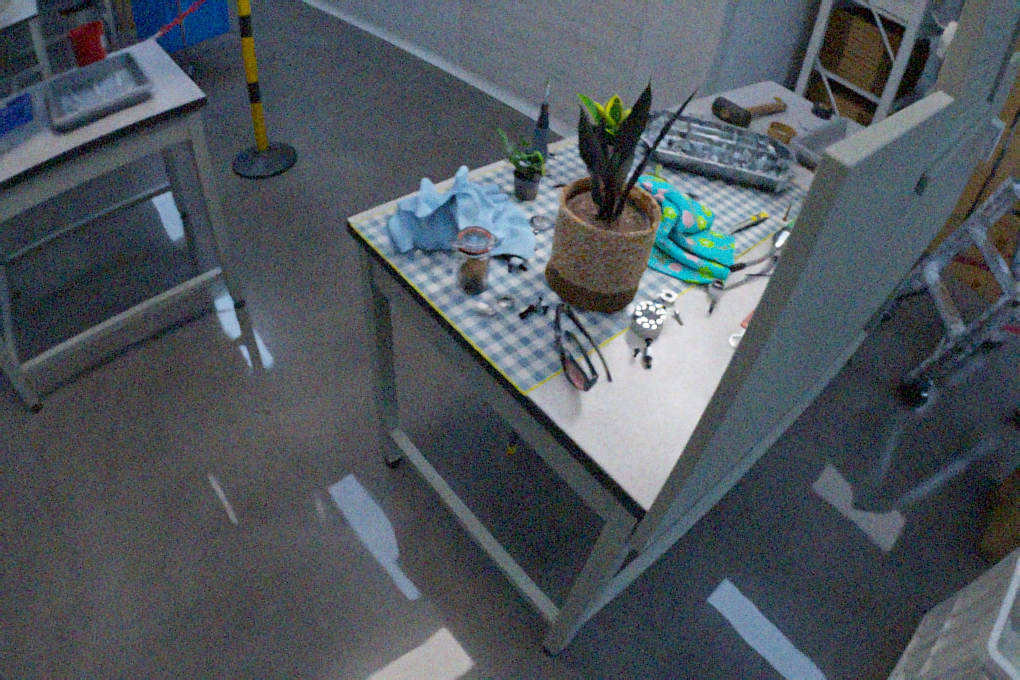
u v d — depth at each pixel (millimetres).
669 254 1016
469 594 1351
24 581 1202
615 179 768
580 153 749
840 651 1255
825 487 1594
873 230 532
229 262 1780
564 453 814
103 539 1328
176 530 1379
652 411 802
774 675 1223
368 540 1424
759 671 1232
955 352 1659
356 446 1605
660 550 1274
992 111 867
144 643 1167
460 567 1396
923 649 1152
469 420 1690
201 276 1767
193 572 1310
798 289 428
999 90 870
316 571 1355
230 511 1435
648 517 700
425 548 1423
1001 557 1386
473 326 885
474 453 1618
